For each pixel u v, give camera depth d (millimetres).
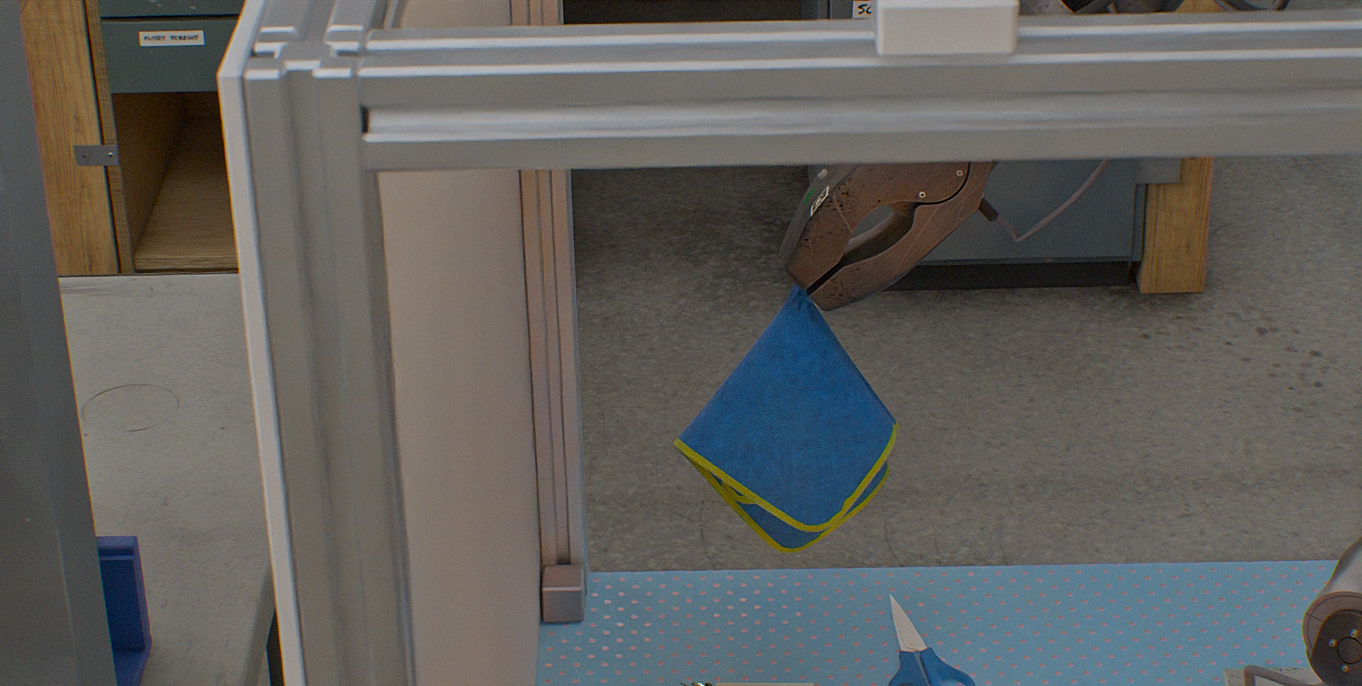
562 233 1731
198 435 1818
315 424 775
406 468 1084
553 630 1826
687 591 1863
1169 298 3881
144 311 1975
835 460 1609
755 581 1871
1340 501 3400
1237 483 3443
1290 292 3888
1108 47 725
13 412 1125
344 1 768
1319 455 3497
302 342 762
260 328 760
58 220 3841
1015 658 1785
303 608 804
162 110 4104
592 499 3447
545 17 1663
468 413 1348
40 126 3774
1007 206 3795
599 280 3972
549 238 1741
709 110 736
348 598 810
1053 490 3439
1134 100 734
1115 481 3454
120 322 1961
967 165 1537
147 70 3723
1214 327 3802
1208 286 3910
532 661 1752
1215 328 3800
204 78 3728
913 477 3474
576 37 741
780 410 1594
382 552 794
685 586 1868
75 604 1180
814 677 1772
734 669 1782
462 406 1318
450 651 1241
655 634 1819
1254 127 730
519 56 730
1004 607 1837
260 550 1693
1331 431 3548
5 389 1120
